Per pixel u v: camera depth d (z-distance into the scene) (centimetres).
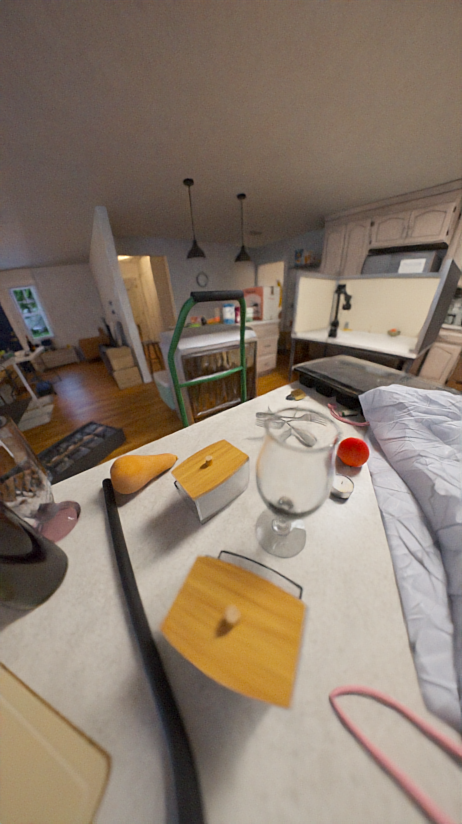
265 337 281.1
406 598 17.4
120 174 149.9
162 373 251.6
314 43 72.8
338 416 48.1
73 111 90.3
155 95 87.3
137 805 9.6
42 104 86.2
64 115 91.6
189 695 13.3
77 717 12.0
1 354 325.6
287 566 21.8
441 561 19.7
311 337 236.9
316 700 12.6
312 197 215.7
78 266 437.2
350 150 132.1
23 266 359.5
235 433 45.0
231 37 70.0
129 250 318.4
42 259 344.1
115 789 10.0
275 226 317.3
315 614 17.7
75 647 15.6
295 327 252.9
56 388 341.3
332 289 273.7
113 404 265.0
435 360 235.0
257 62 77.0
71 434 180.3
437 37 75.9
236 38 70.3
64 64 74.6
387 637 15.4
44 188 147.1
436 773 10.0
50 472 138.2
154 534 25.8
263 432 44.8
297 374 326.2
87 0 63.3
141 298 557.7
